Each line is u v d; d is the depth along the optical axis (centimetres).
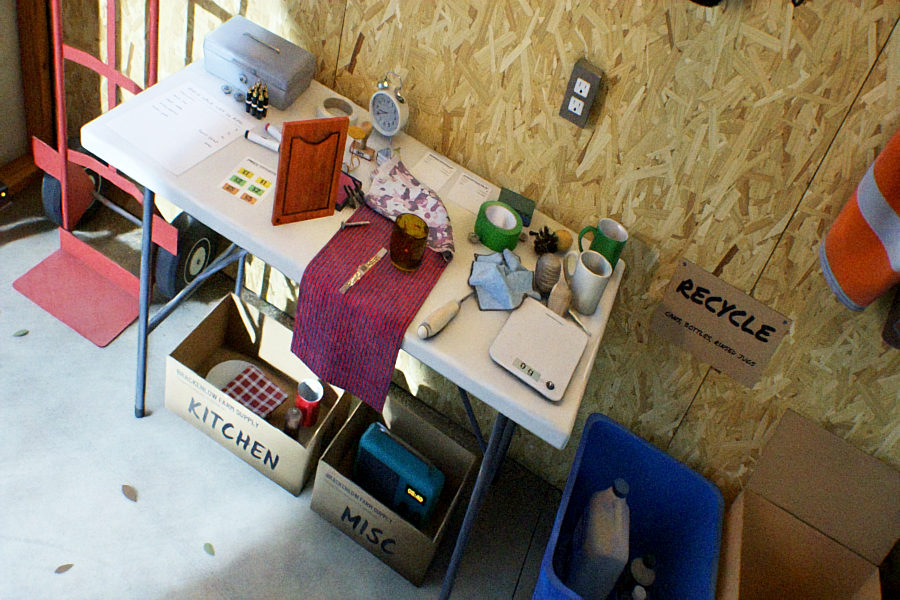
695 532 212.3
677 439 216.1
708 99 174.2
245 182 171.3
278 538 204.0
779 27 162.3
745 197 180.1
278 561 199.7
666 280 197.1
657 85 177.5
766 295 188.0
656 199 189.1
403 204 180.7
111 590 182.6
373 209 177.3
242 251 205.9
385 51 202.1
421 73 200.6
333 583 200.1
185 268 238.9
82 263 247.0
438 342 155.6
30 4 239.6
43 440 203.0
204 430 218.0
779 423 195.2
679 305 198.3
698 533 210.5
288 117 194.1
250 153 179.4
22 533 185.3
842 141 166.6
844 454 192.1
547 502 238.2
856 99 162.1
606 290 184.6
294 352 168.3
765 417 202.1
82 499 195.4
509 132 197.5
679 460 218.8
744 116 172.6
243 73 192.8
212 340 233.7
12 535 184.3
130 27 233.5
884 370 184.0
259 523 205.3
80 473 199.9
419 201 181.0
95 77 248.1
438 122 204.6
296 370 236.1
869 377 186.2
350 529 208.6
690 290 195.4
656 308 201.6
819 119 166.6
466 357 155.1
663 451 212.7
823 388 192.2
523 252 185.0
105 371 223.0
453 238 177.3
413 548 200.2
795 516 211.1
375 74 206.2
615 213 195.0
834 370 189.1
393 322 155.3
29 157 267.6
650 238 194.0
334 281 158.0
